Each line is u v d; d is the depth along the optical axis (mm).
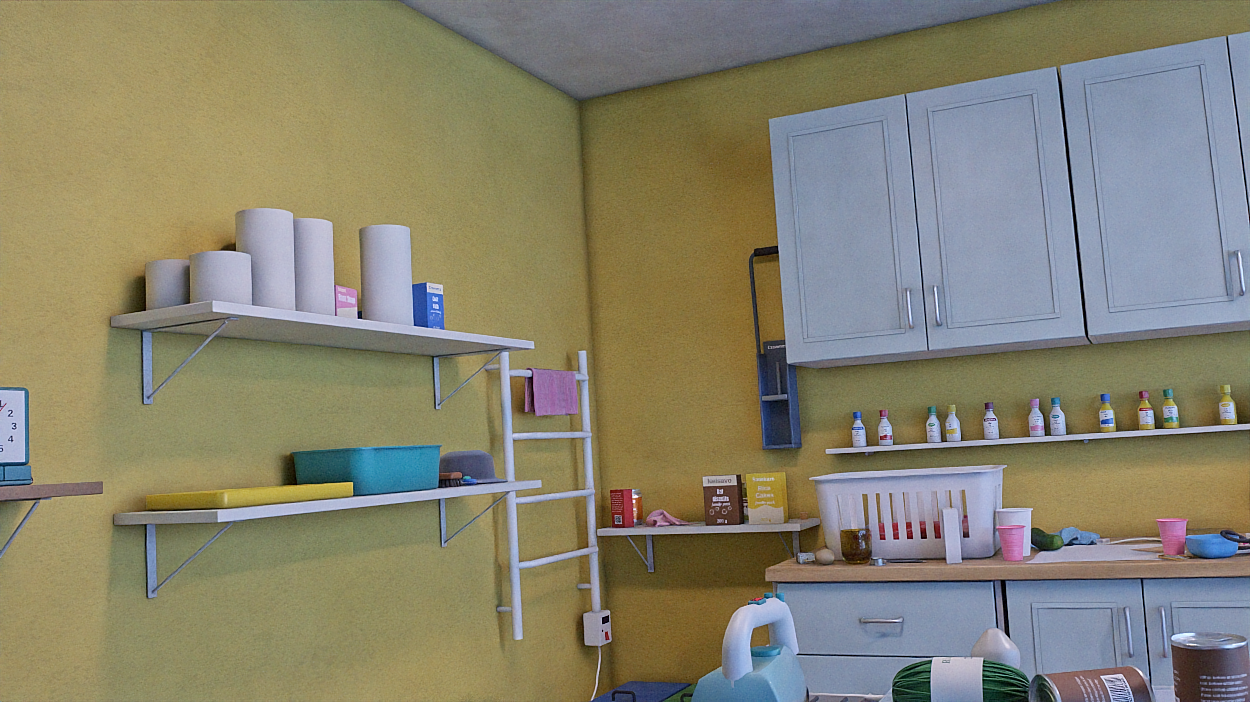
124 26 2068
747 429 3481
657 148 3682
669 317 3623
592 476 3484
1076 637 2477
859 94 3391
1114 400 3019
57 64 1925
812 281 3090
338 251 2582
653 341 3643
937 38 3297
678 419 3586
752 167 3530
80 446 1898
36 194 1864
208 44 2263
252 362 2295
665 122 3675
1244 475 2867
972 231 2907
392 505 2674
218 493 1890
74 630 1849
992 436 3090
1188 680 1090
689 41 3320
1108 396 2974
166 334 2095
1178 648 1102
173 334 2111
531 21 3094
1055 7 3152
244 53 2357
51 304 1872
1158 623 2405
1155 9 3033
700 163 3610
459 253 3051
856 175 3054
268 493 1985
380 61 2801
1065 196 2810
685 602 3534
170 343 2102
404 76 2891
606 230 3746
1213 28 2965
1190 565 2366
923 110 2984
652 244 3667
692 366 3577
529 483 2767
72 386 1895
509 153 3354
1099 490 3021
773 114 3510
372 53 2773
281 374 2371
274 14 2455
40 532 1810
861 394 3330
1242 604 2332
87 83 1980
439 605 2807
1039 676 1164
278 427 2347
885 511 2795
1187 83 2699
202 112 2232
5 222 1806
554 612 3333
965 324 2897
